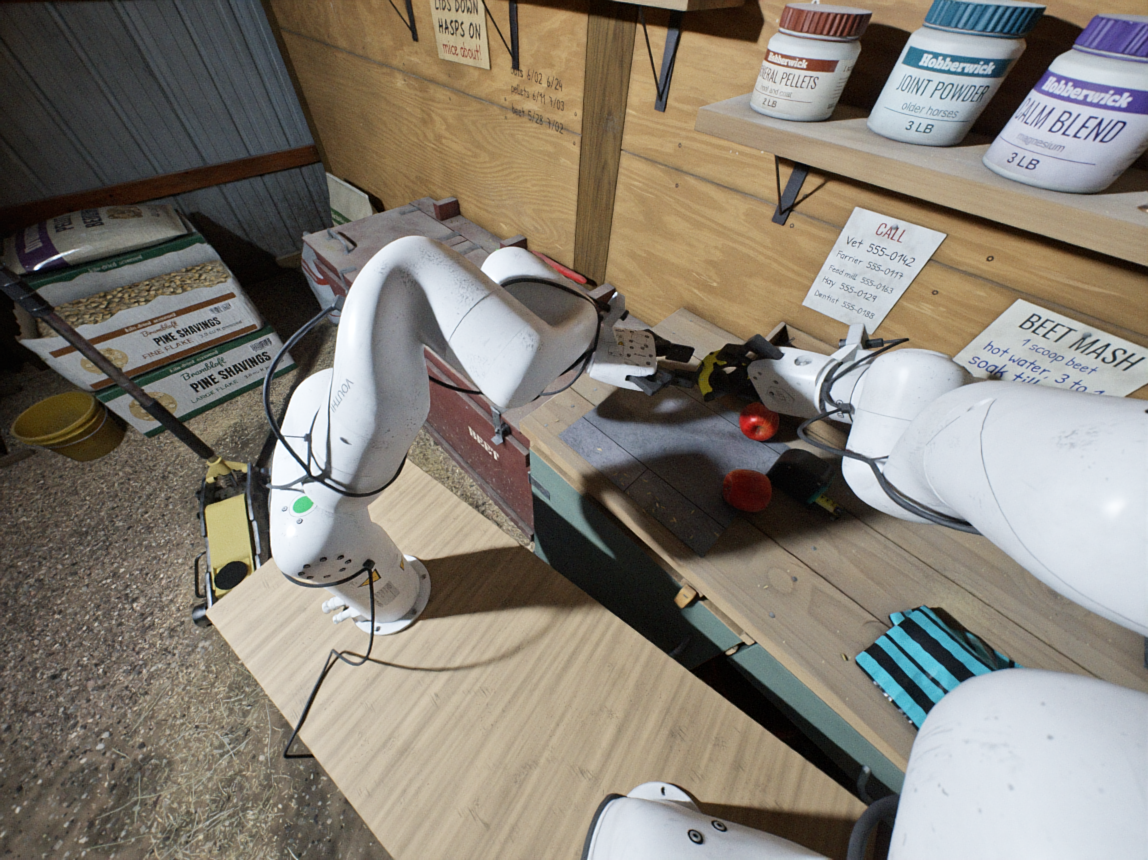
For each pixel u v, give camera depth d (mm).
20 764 1147
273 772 1155
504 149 1330
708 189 925
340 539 418
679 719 569
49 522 1601
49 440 1626
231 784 1136
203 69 2035
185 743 1189
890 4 595
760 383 568
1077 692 105
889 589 658
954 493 214
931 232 690
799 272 879
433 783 518
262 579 670
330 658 594
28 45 1672
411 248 323
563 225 1320
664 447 824
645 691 589
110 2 1747
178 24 1904
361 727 551
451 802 507
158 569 1501
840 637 610
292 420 445
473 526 742
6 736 1185
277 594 656
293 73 2174
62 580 1465
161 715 1228
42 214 1916
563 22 963
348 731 548
